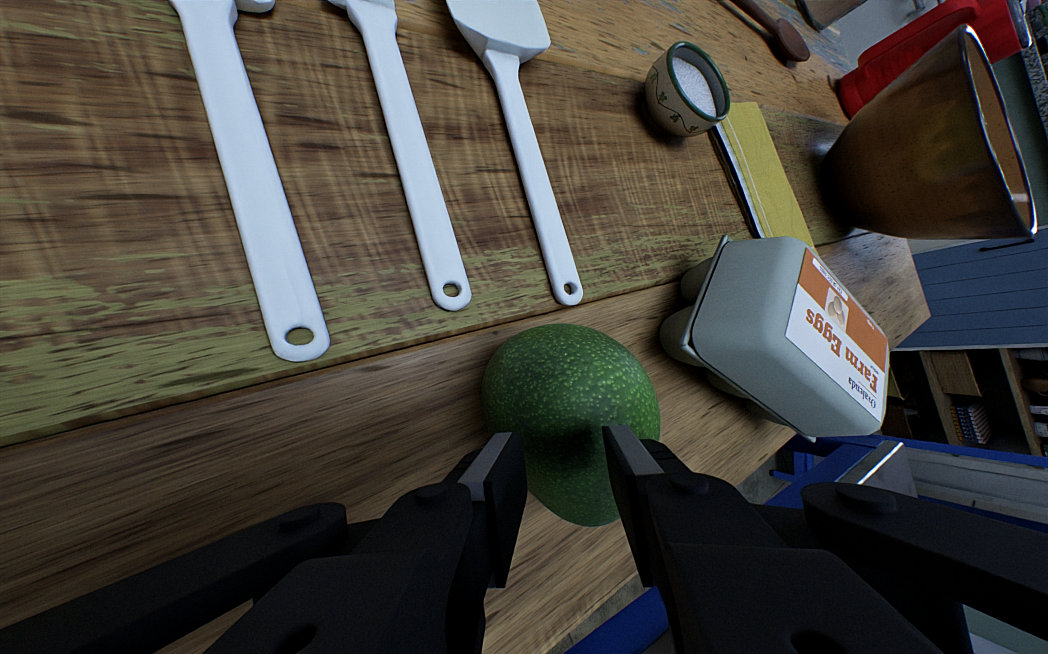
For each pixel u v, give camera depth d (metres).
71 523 0.092
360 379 0.131
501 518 0.061
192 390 0.107
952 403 1.779
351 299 0.133
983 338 1.496
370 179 0.143
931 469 1.751
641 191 0.228
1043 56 1.444
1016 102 1.250
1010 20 0.339
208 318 0.111
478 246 0.163
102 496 0.095
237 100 0.117
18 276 0.093
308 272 0.122
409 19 0.163
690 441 0.217
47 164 0.099
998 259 1.395
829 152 0.376
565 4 0.219
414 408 0.139
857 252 0.410
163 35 0.116
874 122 0.315
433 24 0.169
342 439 0.125
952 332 1.566
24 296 0.093
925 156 0.283
